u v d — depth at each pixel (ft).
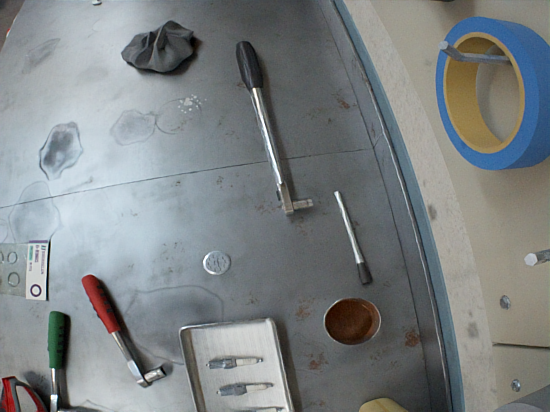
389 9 1.195
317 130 2.040
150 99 2.114
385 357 1.703
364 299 1.642
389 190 1.888
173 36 2.068
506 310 0.881
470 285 1.256
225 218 1.904
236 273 1.826
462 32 0.644
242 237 1.876
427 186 1.510
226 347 1.712
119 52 2.240
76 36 2.315
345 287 1.803
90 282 1.726
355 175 1.965
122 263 1.839
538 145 0.561
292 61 2.182
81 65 2.220
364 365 1.693
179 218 1.905
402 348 1.713
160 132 2.047
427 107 1.156
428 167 1.462
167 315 1.767
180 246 1.864
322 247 1.860
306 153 2.001
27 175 1.988
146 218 1.906
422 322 1.687
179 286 1.808
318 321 1.758
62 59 2.249
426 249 1.603
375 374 1.679
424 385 1.655
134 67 2.193
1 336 1.708
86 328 1.741
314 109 2.079
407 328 1.741
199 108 2.088
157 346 1.722
